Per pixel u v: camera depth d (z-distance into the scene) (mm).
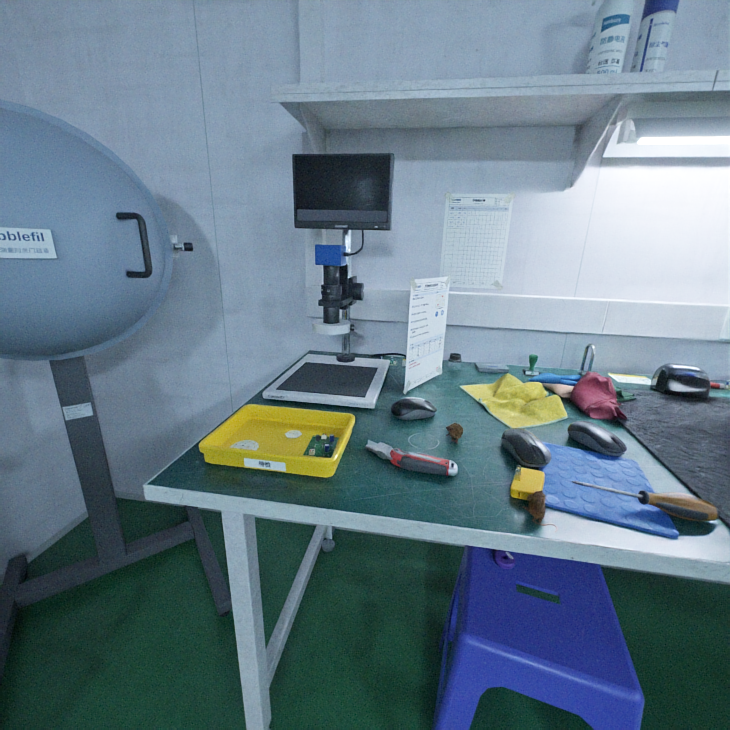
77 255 682
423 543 1375
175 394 1384
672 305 994
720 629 1089
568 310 1039
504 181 1003
